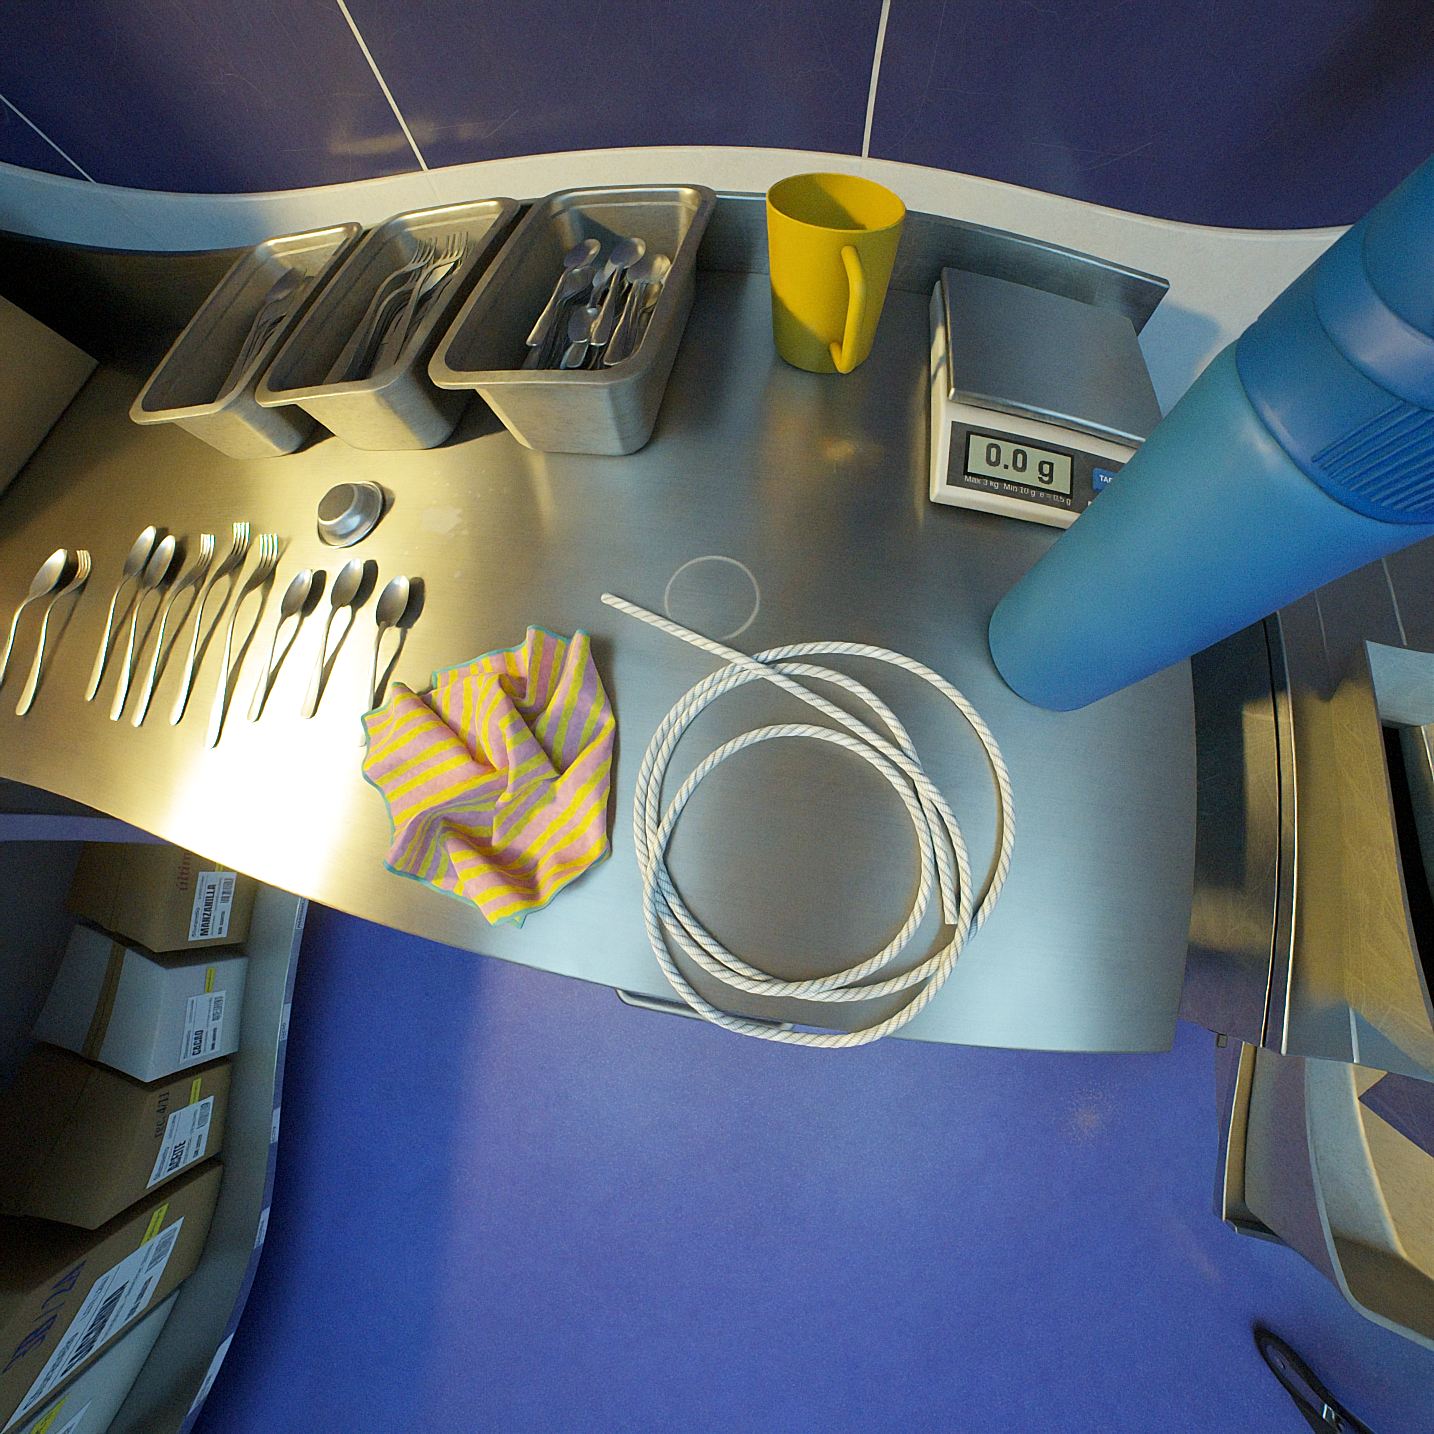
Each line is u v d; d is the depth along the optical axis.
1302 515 0.115
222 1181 0.852
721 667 0.344
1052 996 0.285
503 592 0.366
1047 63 0.258
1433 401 0.085
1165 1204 0.916
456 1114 1.081
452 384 0.293
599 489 0.382
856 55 0.271
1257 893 0.326
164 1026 0.747
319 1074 1.109
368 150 0.361
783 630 0.348
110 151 0.394
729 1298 0.948
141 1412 0.768
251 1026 0.936
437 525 0.384
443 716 0.338
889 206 0.292
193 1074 0.815
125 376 0.494
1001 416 0.336
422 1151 1.059
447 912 0.317
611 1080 1.090
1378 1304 0.429
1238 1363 0.839
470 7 0.278
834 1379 0.877
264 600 0.382
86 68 0.353
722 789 0.326
